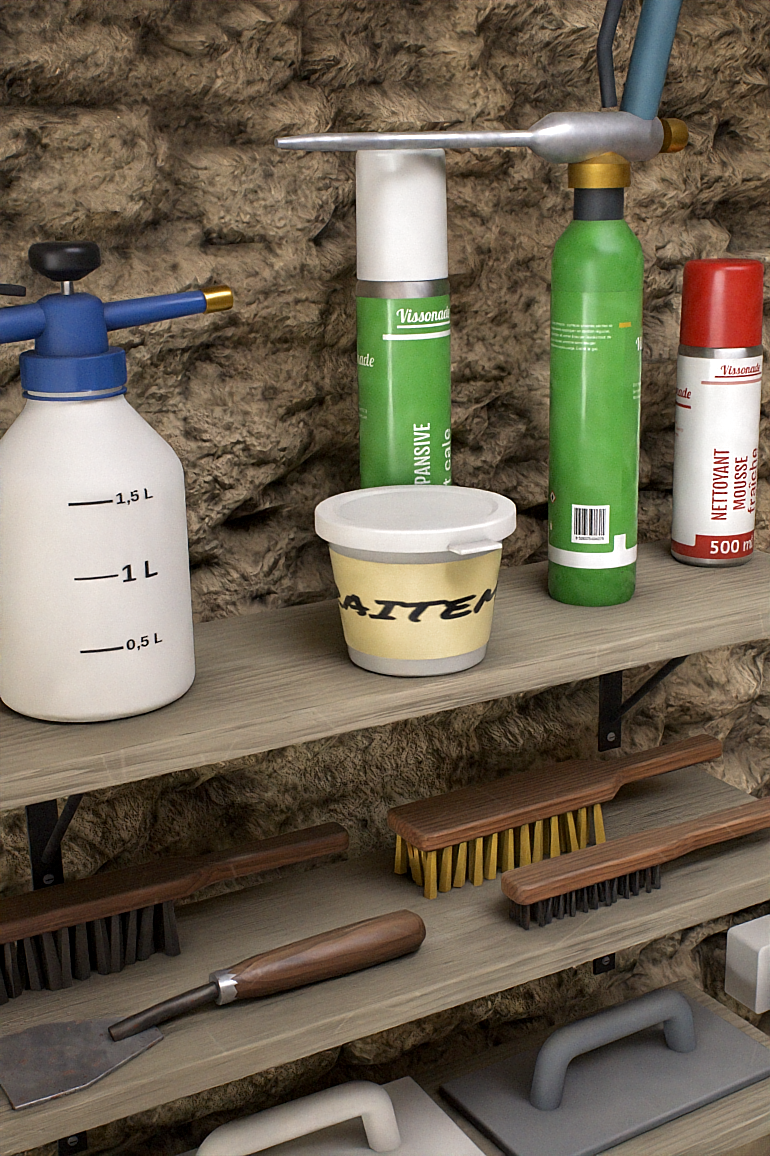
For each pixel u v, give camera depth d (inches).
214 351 43.51
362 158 40.01
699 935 59.55
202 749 35.31
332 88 44.58
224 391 43.58
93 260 34.63
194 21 42.17
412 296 40.42
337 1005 39.70
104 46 40.02
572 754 53.04
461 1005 52.30
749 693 56.63
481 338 47.28
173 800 46.88
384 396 41.24
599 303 41.51
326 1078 51.18
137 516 34.81
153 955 42.33
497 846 46.87
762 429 54.44
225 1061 37.71
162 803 46.60
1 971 39.81
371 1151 45.68
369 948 40.89
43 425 34.75
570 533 43.58
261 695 37.45
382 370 41.07
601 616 43.12
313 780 48.19
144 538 35.07
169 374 42.68
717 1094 49.42
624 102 41.72
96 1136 46.33
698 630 42.31
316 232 44.10
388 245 40.13
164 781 46.29
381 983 40.71
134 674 35.66
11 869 44.11
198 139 43.02
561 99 48.39
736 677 56.83
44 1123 35.54
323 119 43.80
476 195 46.58
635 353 42.35
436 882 45.77
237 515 45.48
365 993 40.24
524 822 46.18
